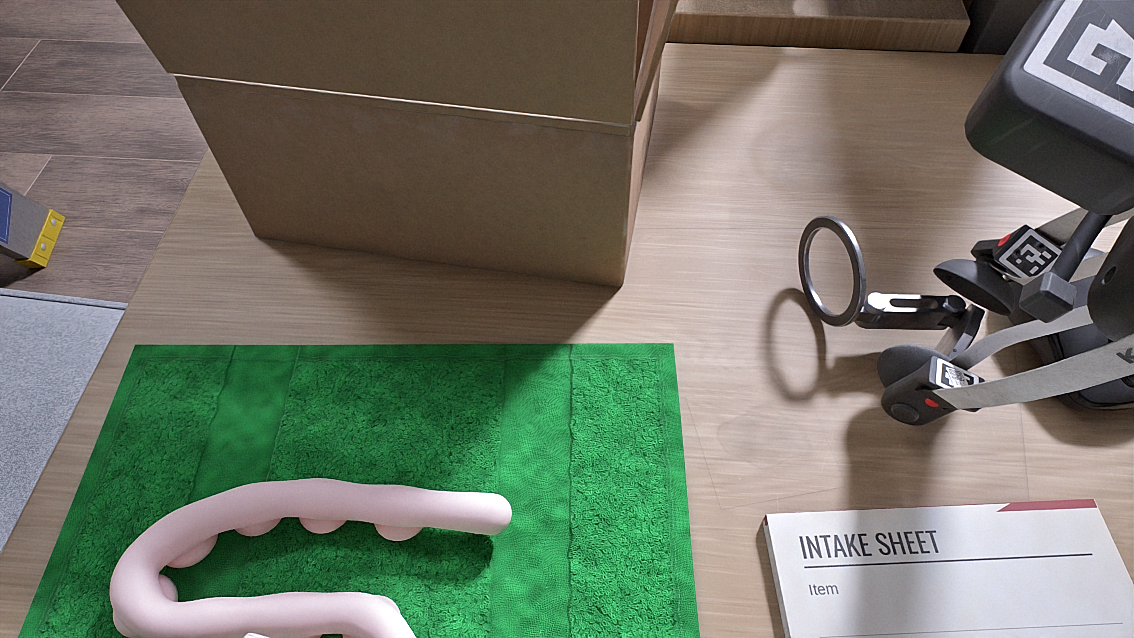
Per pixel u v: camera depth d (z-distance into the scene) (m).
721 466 0.363
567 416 0.375
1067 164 0.187
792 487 0.356
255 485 0.331
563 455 0.362
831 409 0.379
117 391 0.387
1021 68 0.184
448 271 0.434
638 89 0.354
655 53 0.307
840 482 0.357
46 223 1.419
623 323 0.411
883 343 0.402
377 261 0.439
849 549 0.331
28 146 1.600
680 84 0.528
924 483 0.356
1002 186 0.467
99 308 0.783
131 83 1.717
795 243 0.443
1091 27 0.185
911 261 0.433
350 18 0.302
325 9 0.300
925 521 0.337
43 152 1.589
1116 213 0.194
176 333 0.412
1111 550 0.329
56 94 1.698
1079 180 0.189
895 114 0.506
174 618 0.298
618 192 0.365
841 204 0.460
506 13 0.285
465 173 0.374
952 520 0.338
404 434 0.370
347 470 0.359
